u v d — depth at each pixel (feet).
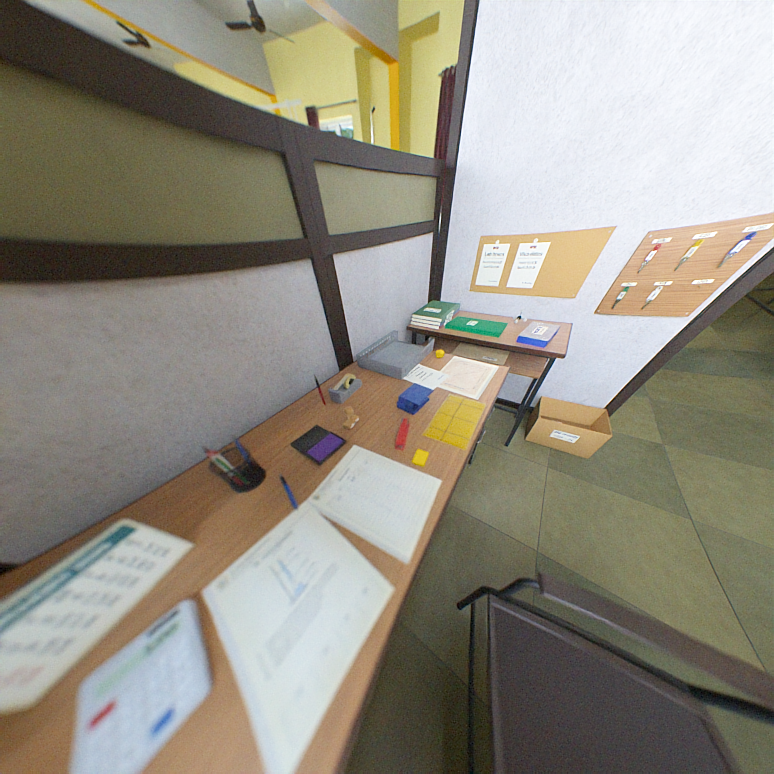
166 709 1.163
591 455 5.160
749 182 3.257
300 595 1.418
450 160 4.175
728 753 1.748
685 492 4.538
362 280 3.456
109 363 1.731
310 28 19.065
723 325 9.447
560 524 4.075
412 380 3.161
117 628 1.403
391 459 2.154
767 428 5.667
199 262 1.878
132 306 1.725
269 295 2.404
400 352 3.792
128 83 1.533
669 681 1.958
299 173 2.278
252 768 1.071
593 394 5.218
